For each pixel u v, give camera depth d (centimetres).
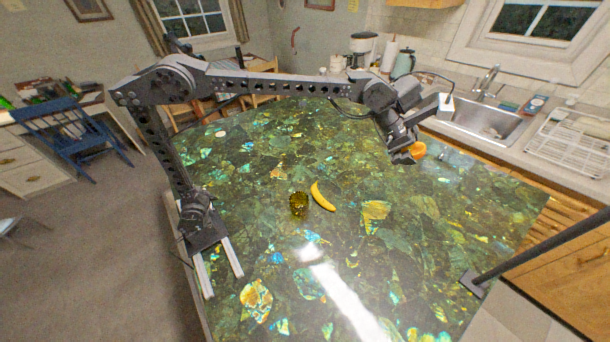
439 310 54.6
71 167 221.1
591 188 79.3
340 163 98.6
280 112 138.0
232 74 36.7
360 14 185.0
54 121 182.1
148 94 33.5
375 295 57.7
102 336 121.5
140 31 224.8
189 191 53.5
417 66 164.8
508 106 122.3
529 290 119.9
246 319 54.5
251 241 70.7
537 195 81.2
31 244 166.7
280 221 76.2
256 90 38.6
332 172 94.3
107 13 203.1
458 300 56.2
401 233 71.1
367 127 121.1
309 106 143.1
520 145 99.8
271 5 280.4
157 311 129.9
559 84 112.5
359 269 62.9
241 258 66.5
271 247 68.9
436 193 83.5
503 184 85.9
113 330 123.4
